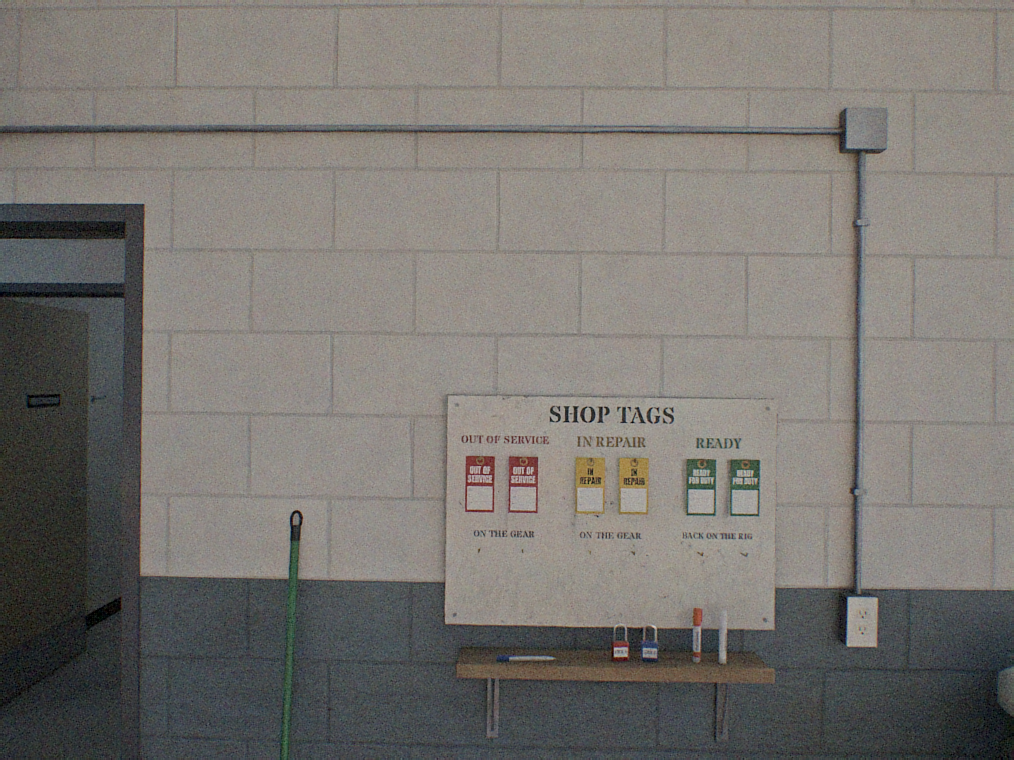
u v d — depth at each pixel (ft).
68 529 14.242
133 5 6.042
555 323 5.958
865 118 5.776
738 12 5.931
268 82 6.015
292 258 6.007
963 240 5.886
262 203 6.014
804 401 5.912
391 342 5.987
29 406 12.987
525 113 5.967
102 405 16.719
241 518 6.011
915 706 5.886
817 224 5.913
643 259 5.943
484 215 5.973
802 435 5.912
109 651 14.913
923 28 5.897
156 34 6.037
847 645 5.755
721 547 5.859
